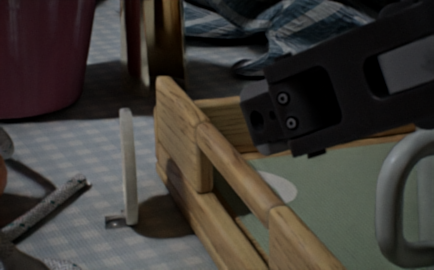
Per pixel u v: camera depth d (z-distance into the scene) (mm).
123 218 480
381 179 347
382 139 554
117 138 596
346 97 225
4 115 622
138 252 443
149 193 511
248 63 706
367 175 500
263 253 417
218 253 417
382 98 218
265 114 278
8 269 346
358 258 410
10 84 612
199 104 520
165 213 485
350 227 440
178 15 701
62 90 634
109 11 957
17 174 541
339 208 460
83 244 452
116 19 920
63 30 614
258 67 698
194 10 826
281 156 529
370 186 486
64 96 638
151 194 510
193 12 820
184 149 457
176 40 711
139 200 502
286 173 505
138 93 679
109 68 747
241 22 764
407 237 428
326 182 492
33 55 607
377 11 761
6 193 514
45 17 600
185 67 686
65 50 622
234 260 390
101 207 494
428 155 353
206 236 436
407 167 346
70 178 533
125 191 461
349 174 502
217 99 526
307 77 242
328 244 423
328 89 248
